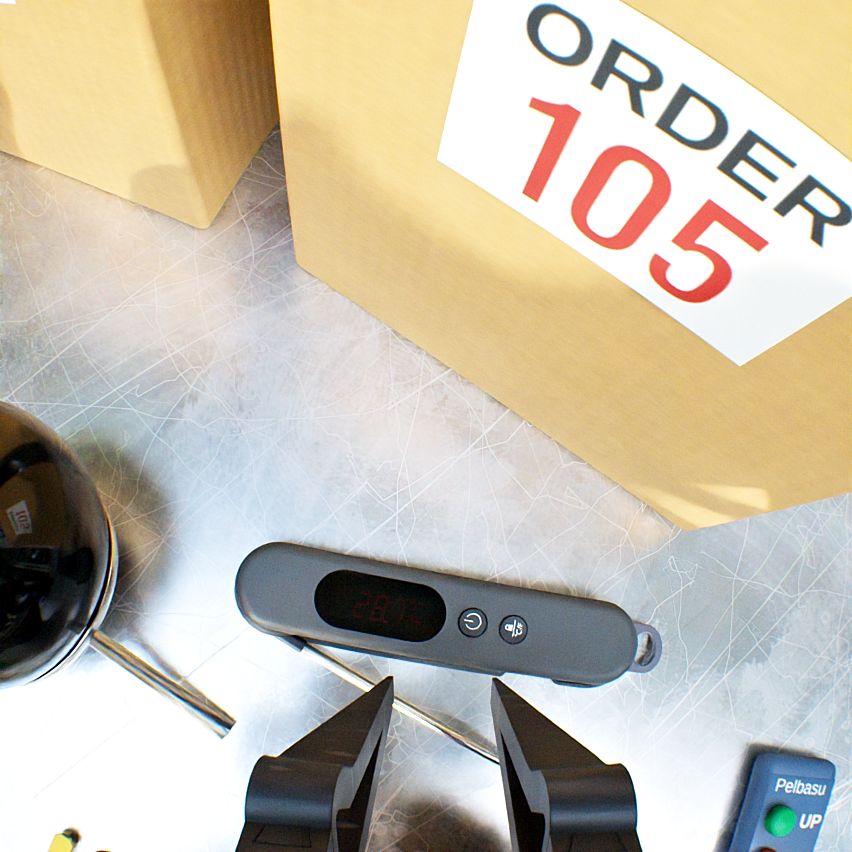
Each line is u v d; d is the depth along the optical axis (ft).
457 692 0.843
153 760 0.775
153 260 0.930
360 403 0.917
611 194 0.466
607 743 0.847
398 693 0.834
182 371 0.898
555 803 0.447
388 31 0.451
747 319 0.486
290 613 0.780
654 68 0.353
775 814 0.785
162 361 0.898
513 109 0.450
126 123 0.733
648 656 0.881
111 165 0.851
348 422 0.909
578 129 0.431
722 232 0.430
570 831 0.442
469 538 0.891
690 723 0.865
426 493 0.899
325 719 0.816
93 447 0.859
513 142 0.479
